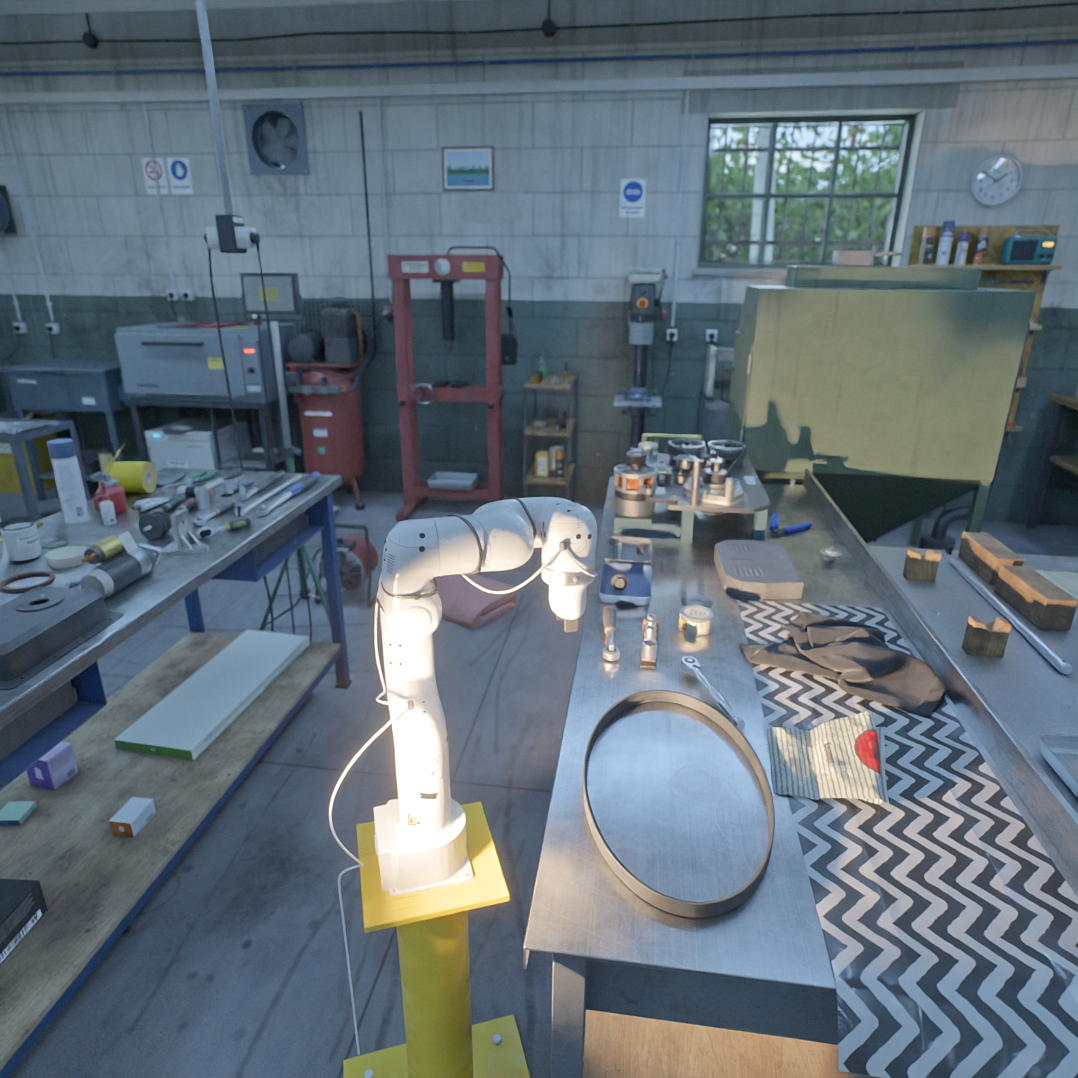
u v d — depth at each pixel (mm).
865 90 4107
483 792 2328
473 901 1097
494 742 2573
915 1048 740
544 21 4170
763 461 2624
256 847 2100
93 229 5002
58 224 5024
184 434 4817
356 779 2382
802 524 2105
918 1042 741
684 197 4425
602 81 4238
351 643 3235
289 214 4785
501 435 4808
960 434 2497
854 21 4006
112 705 2415
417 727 1051
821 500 2258
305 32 4401
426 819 1102
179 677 2581
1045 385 4503
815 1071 1273
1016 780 1056
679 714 1237
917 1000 757
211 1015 1631
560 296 4727
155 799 1993
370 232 4752
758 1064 1283
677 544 1989
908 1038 744
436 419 5127
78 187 4917
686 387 4812
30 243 5099
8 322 5329
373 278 4852
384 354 5020
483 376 4977
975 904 870
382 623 1133
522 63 4267
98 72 4605
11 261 5163
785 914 855
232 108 4611
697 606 1546
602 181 4458
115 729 2291
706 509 1960
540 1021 1622
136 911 1696
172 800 1990
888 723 1213
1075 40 3872
